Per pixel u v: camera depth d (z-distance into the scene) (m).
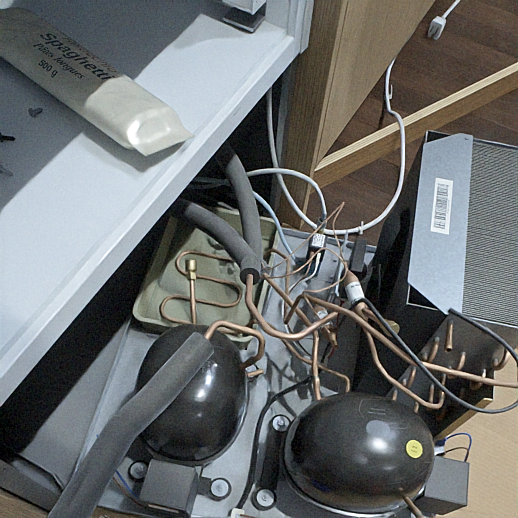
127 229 0.409
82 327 0.705
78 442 0.642
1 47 0.434
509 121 0.917
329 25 0.517
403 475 0.455
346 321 0.715
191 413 0.480
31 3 0.501
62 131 0.438
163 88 0.465
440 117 0.875
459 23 1.019
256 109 0.626
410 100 0.924
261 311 0.714
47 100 0.451
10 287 0.375
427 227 0.491
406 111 0.913
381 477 0.453
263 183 0.726
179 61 0.480
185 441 0.498
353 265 0.573
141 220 0.420
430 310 0.459
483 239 0.493
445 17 1.024
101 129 0.416
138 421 0.387
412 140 0.882
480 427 0.679
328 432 0.461
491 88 0.899
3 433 0.641
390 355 0.547
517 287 0.474
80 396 0.666
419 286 0.464
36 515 0.441
